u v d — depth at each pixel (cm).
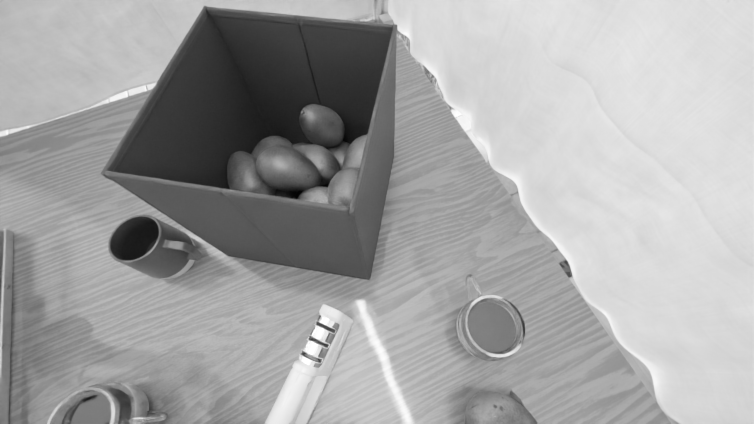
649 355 46.8
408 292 54.4
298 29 43.2
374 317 52.8
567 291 53.9
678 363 43.3
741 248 29.7
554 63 41.0
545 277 55.0
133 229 52.0
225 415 47.5
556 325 51.8
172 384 49.4
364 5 81.1
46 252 58.6
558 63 40.6
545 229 57.3
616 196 41.5
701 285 35.4
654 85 31.6
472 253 57.0
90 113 72.0
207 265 57.0
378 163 42.8
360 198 33.0
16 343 52.3
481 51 55.4
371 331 51.9
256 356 50.8
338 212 30.7
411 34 74.0
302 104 56.6
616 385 48.1
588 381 48.4
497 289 54.3
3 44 57.7
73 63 65.3
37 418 47.8
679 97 29.9
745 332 32.7
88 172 65.6
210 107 46.7
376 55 44.8
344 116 57.5
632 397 47.5
